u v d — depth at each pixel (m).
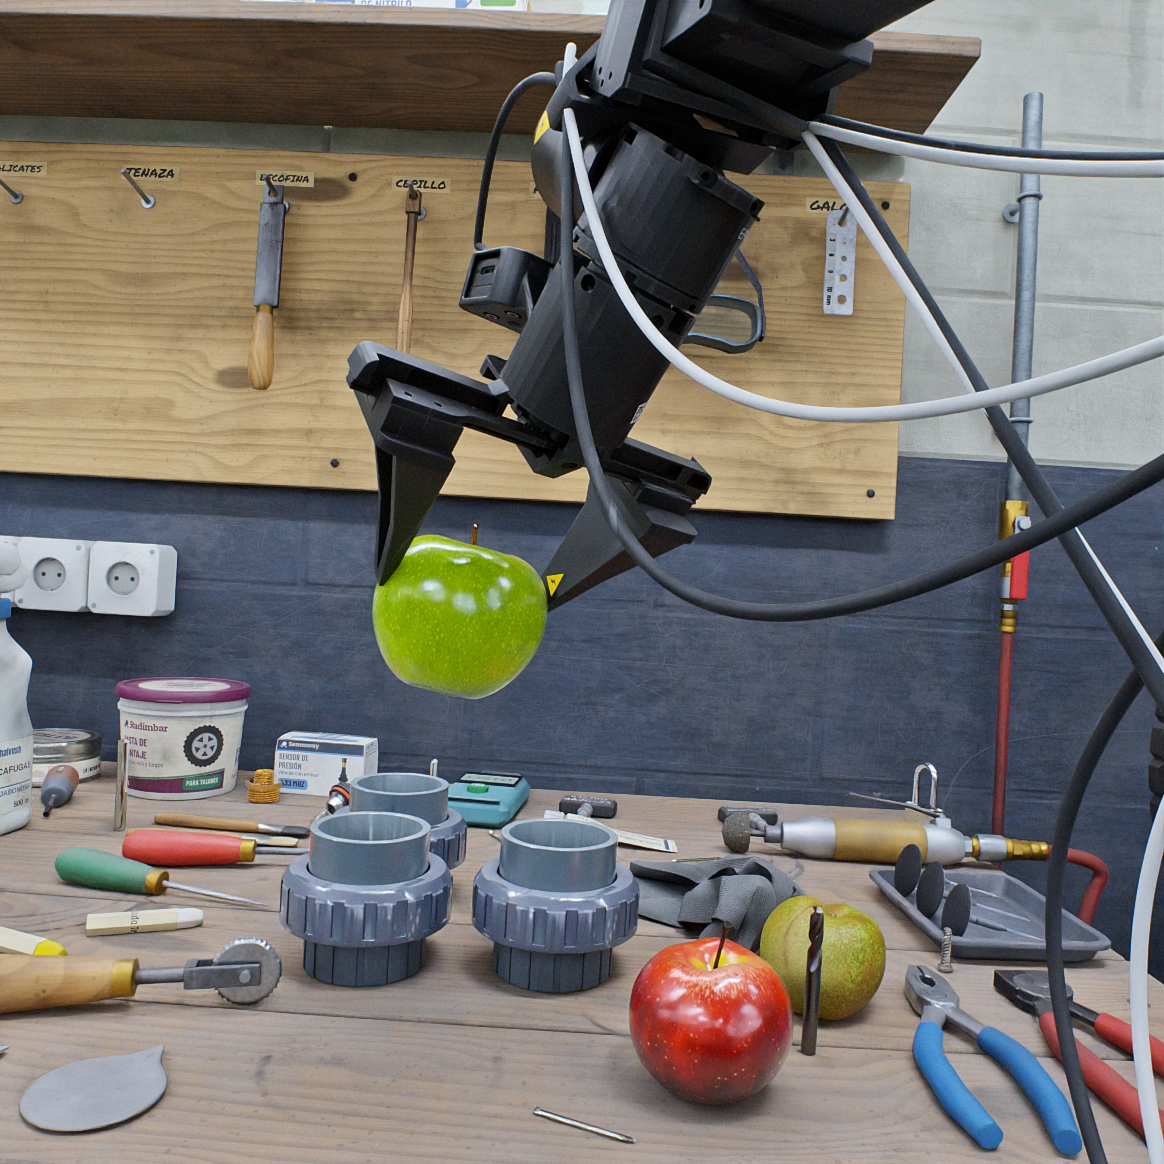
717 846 0.874
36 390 1.074
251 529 1.098
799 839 0.840
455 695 0.408
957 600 1.088
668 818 0.970
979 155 0.247
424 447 0.327
